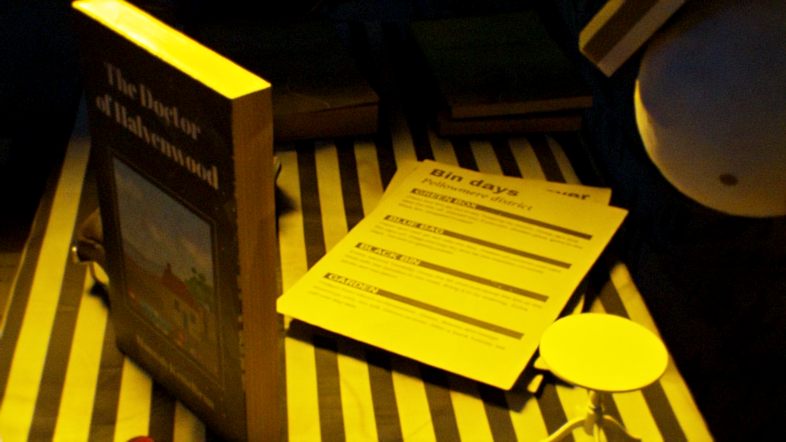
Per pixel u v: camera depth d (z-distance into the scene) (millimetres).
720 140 199
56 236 772
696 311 1553
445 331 679
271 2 1164
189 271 576
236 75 511
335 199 824
